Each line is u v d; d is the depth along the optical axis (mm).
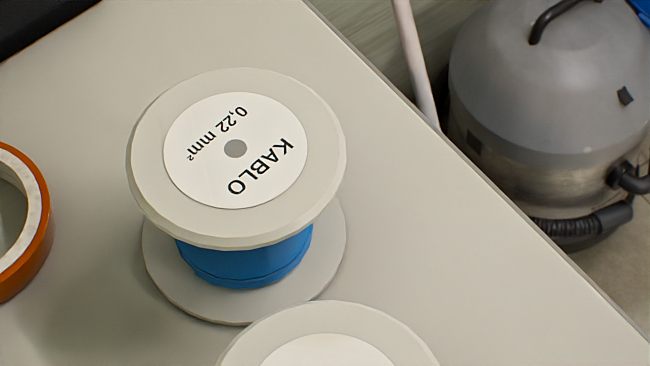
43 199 461
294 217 412
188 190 417
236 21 522
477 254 463
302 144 427
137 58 512
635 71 2147
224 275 444
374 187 479
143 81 506
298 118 433
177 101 437
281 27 521
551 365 439
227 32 519
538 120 2136
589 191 2263
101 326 448
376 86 504
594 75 2115
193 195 416
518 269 460
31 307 452
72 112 498
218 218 411
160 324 448
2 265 446
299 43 516
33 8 510
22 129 494
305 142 427
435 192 477
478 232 468
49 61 512
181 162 423
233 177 420
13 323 449
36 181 466
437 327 447
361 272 459
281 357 385
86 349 443
